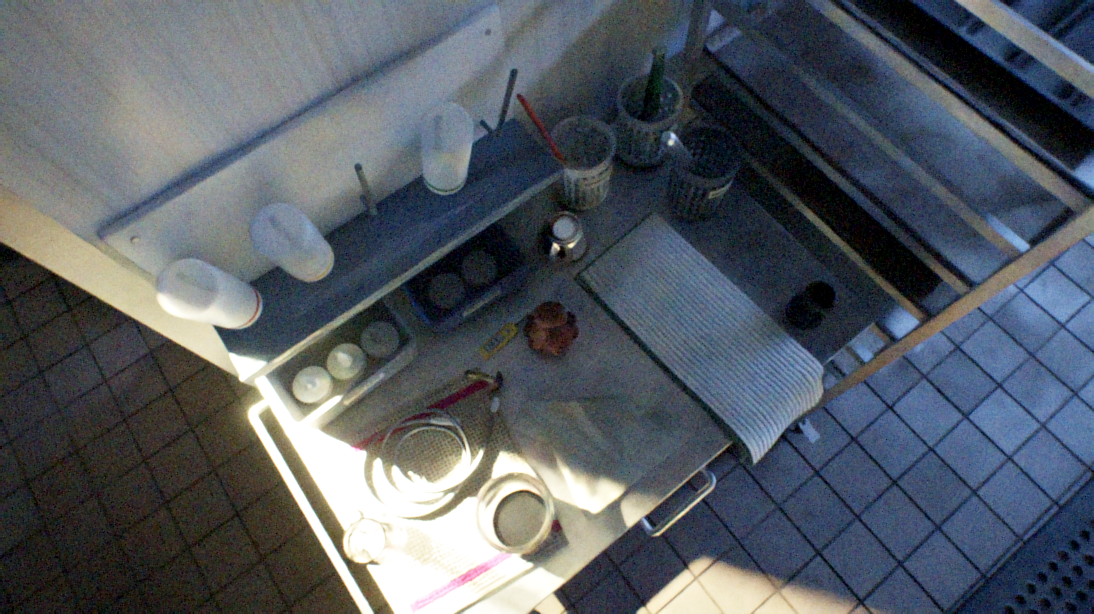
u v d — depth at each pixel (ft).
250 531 6.025
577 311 3.612
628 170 3.965
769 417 3.315
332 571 5.870
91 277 2.513
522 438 3.346
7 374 6.698
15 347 6.813
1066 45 2.846
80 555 5.983
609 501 3.197
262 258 2.996
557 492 3.236
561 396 3.426
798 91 3.841
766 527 5.913
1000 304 6.692
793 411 3.382
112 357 6.738
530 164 3.298
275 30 2.226
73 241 2.340
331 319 2.953
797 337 3.517
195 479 6.226
